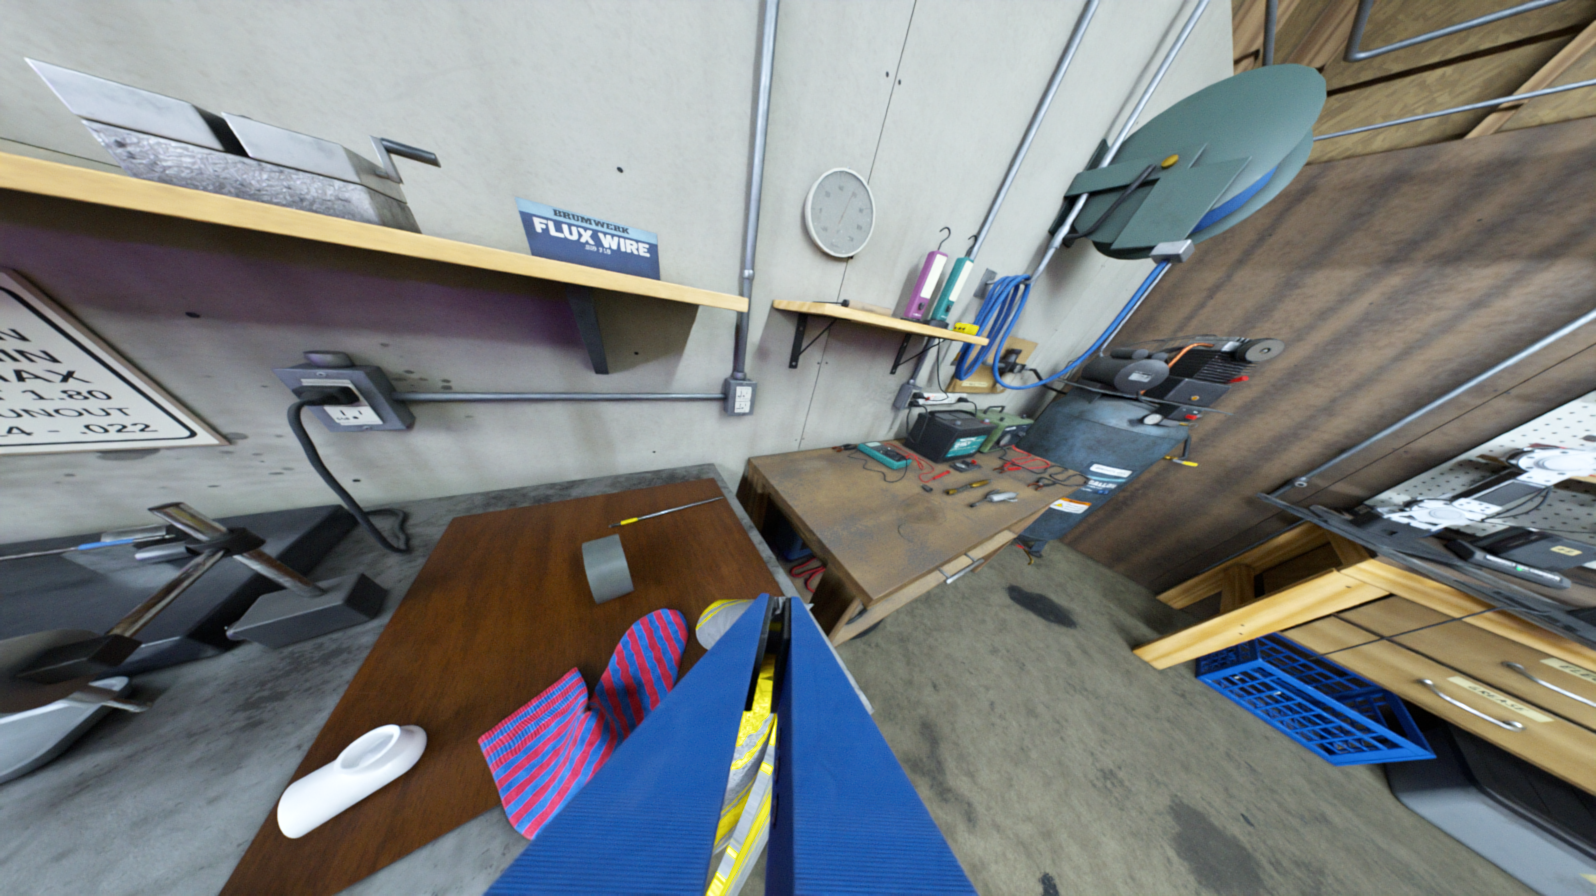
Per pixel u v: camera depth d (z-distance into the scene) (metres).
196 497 0.376
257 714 0.246
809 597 0.858
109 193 0.155
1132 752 0.914
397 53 0.269
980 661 1.106
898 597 0.908
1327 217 1.076
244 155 0.201
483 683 0.286
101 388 0.298
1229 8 0.679
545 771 0.238
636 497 0.581
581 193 0.375
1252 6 0.809
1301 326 1.149
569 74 0.318
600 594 0.336
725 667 0.058
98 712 0.227
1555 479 0.689
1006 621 1.290
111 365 0.293
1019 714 0.962
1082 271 1.080
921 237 0.659
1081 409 1.273
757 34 0.364
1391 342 1.021
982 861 0.673
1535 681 0.662
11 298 0.253
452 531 0.441
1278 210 1.150
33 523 0.329
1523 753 0.699
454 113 0.300
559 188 0.364
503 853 0.205
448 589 0.362
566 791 0.227
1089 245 0.998
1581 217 0.802
